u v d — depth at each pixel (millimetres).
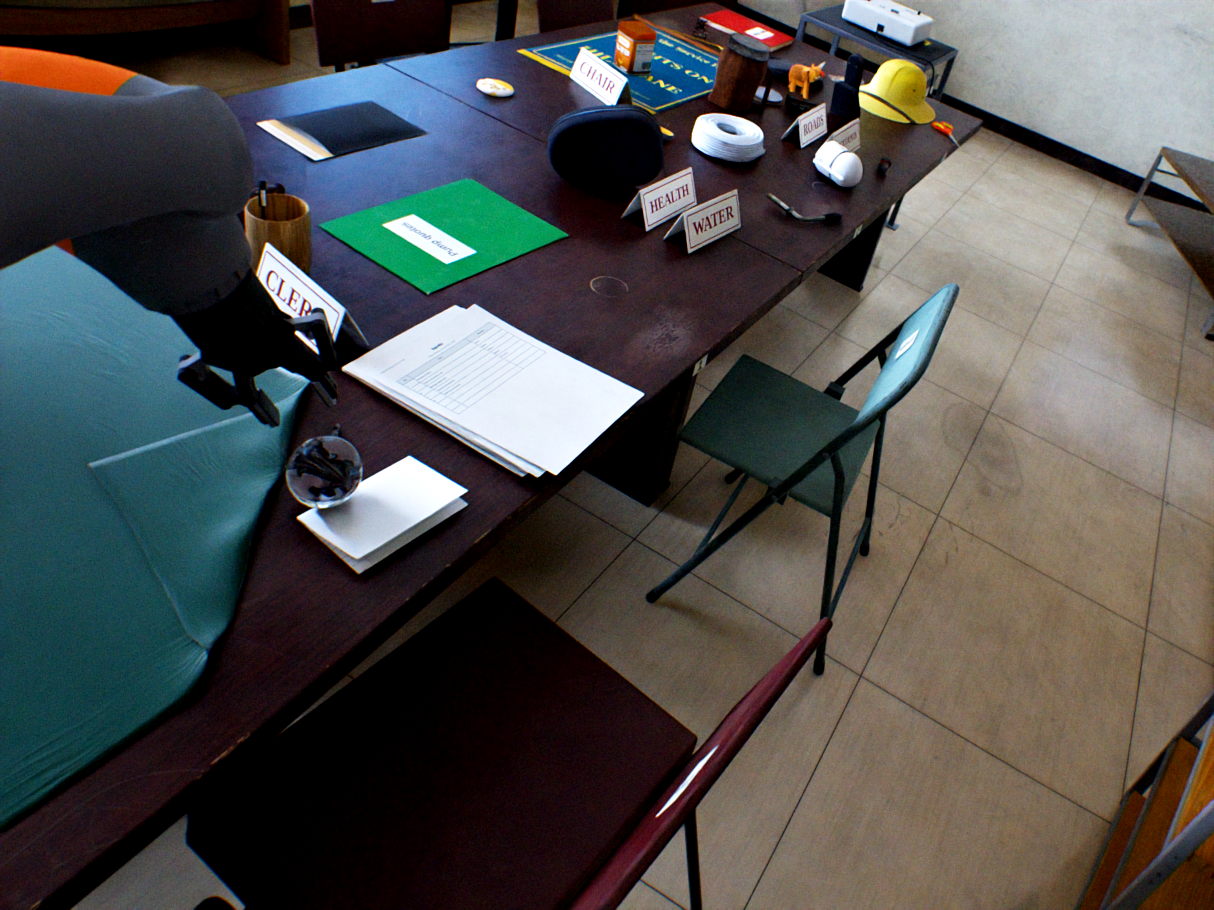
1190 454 3066
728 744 806
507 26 3799
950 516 2429
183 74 3198
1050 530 2508
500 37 3803
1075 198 4959
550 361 1274
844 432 1564
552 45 2375
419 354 1207
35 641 786
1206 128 5076
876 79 2768
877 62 5693
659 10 4735
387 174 1596
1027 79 5363
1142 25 4999
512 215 1601
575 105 2095
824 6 5690
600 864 1037
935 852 1643
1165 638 2288
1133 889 1307
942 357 3115
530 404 1189
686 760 1174
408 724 1075
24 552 845
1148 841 1496
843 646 1969
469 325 1283
